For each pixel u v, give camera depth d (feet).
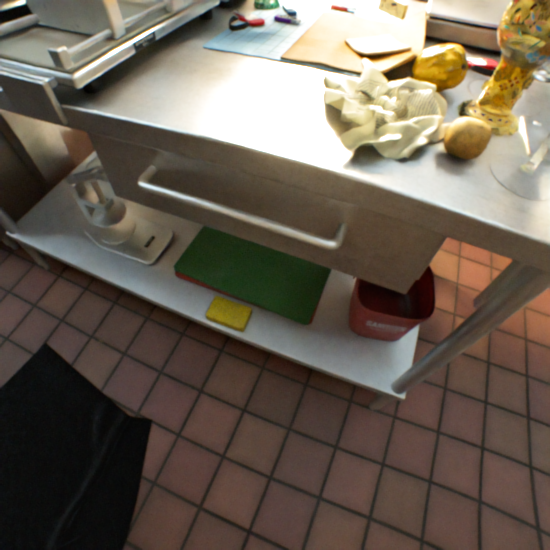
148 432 3.225
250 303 3.199
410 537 2.764
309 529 2.796
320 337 3.042
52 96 1.305
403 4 2.034
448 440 3.246
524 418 3.369
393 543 2.733
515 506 2.909
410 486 3.000
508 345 3.872
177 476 3.014
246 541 2.730
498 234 1.029
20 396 3.347
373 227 1.297
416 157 1.183
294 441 3.248
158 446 3.165
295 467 3.104
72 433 3.168
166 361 3.694
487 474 3.056
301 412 3.419
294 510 2.880
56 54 1.189
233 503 2.900
